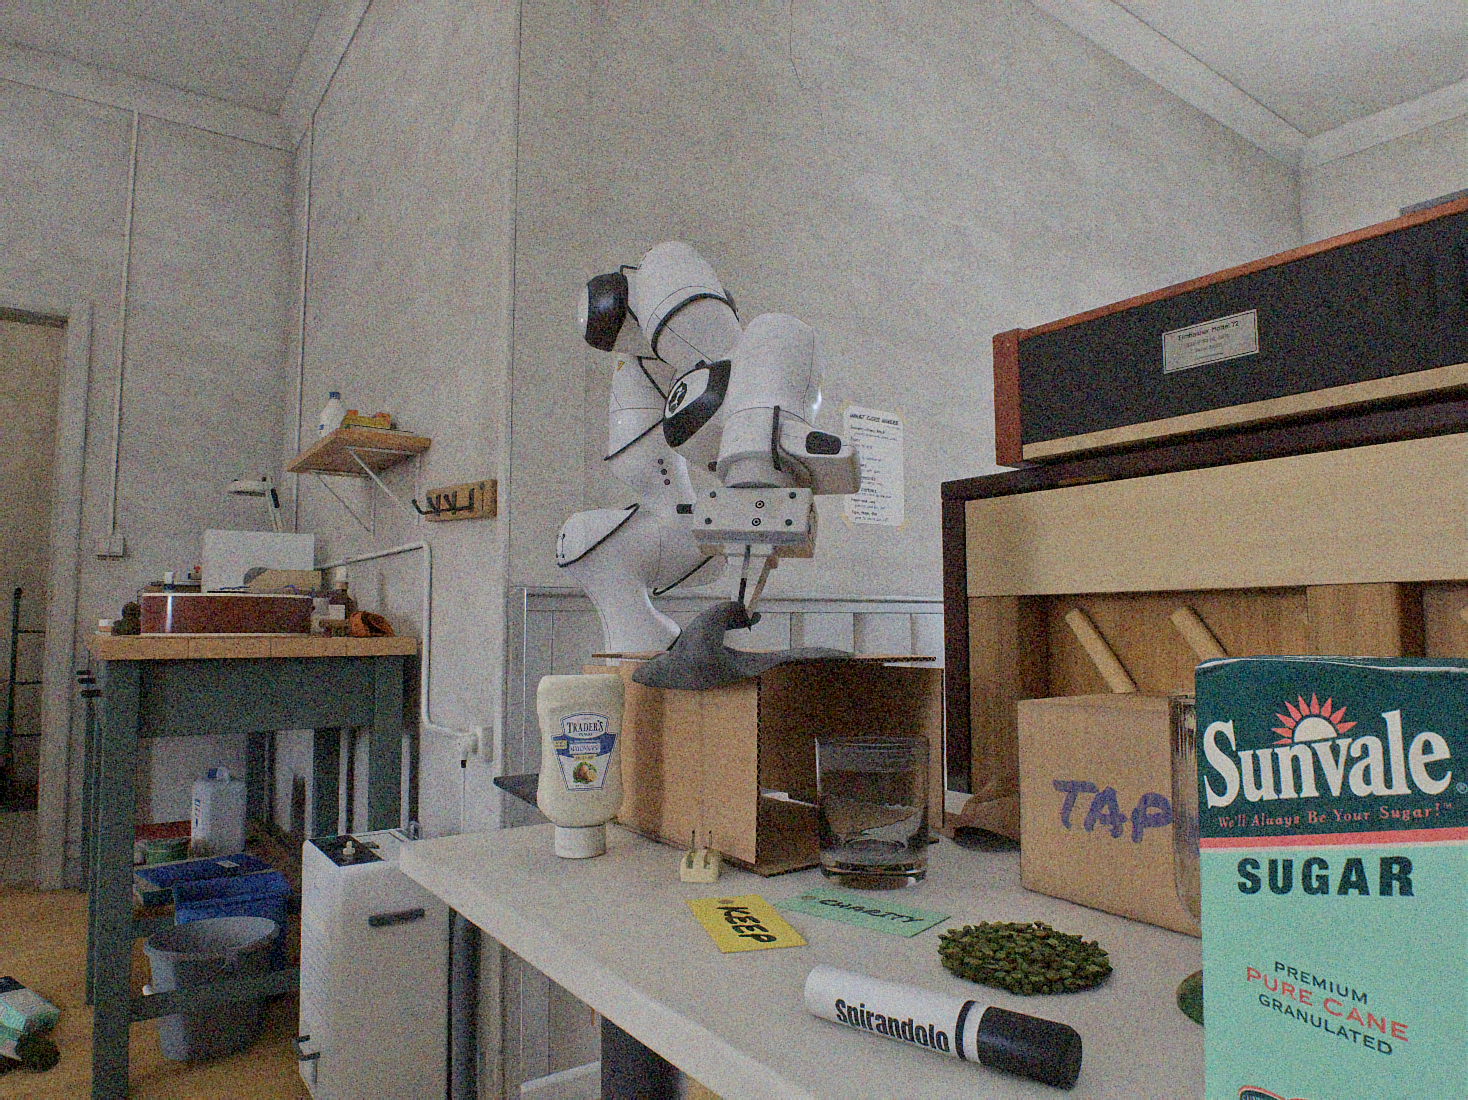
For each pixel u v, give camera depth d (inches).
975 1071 15.34
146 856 108.85
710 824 29.20
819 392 34.85
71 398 132.32
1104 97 125.16
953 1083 14.94
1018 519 41.57
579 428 75.13
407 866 31.18
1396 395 29.08
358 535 107.74
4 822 170.59
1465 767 9.28
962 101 107.20
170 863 106.23
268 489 135.58
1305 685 10.89
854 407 93.73
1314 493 31.63
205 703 76.42
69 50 130.15
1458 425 28.27
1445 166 142.37
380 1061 66.38
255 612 78.17
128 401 137.02
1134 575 36.92
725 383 35.29
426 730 85.03
